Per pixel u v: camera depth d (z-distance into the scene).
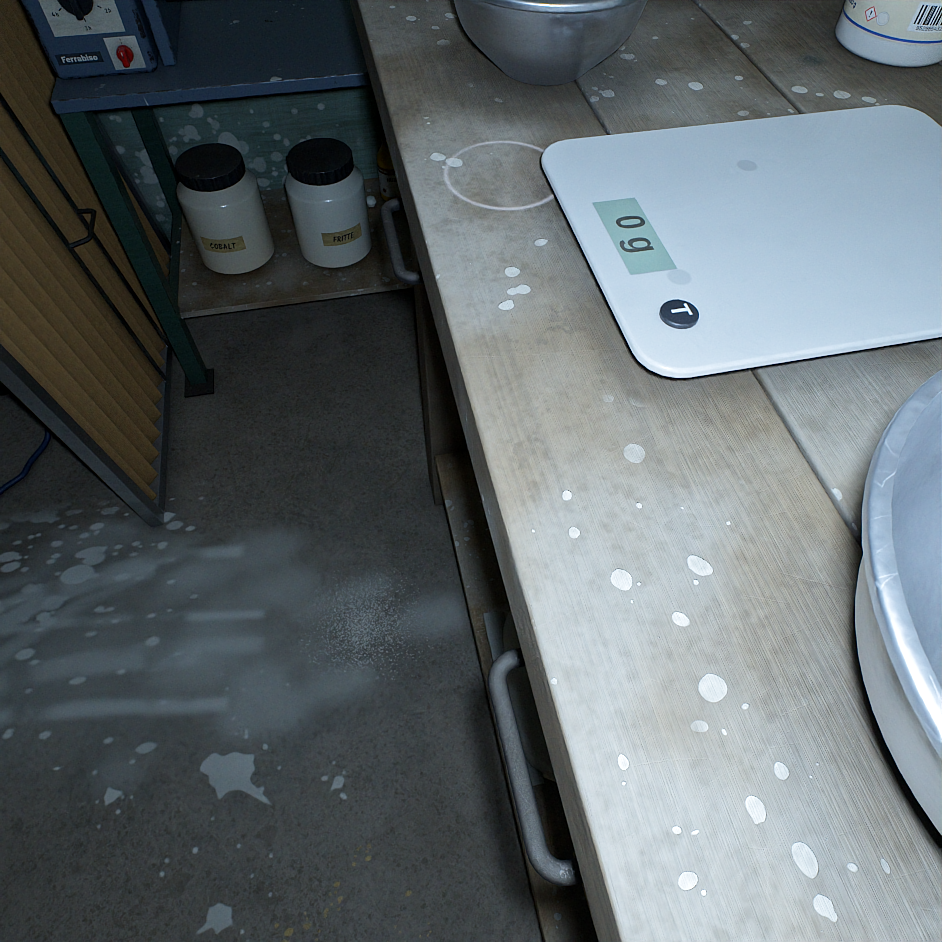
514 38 0.429
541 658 0.246
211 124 1.463
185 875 0.931
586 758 0.224
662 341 0.305
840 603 0.257
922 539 0.238
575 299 0.353
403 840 0.959
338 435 1.372
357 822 0.971
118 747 1.025
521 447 0.297
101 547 1.215
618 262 0.336
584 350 0.331
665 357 0.299
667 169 0.384
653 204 0.364
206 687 1.078
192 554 1.213
